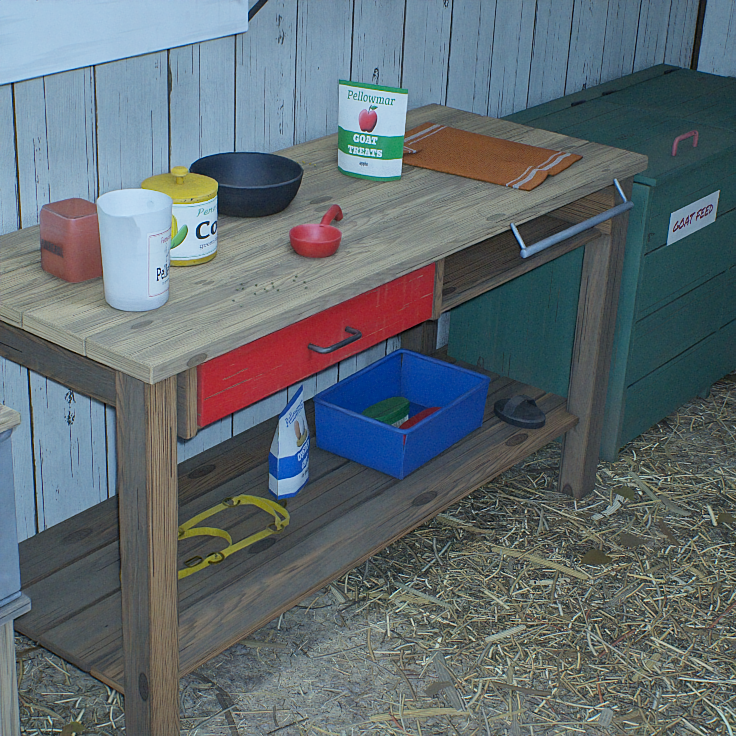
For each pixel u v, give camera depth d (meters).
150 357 2.269
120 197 2.441
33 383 2.924
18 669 2.957
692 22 4.691
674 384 3.993
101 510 3.094
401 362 3.812
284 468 3.137
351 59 3.408
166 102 2.981
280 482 3.148
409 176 3.124
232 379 2.421
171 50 2.948
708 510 3.642
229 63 3.090
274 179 2.980
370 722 2.858
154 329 2.363
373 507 3.153
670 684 3.008
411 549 3.421
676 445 3.942
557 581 3.329
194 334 2.352
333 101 3.398
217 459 3.311
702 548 3.483
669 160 3.642
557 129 3.842
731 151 3.790
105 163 2.900
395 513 3.135
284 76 3.237
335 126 3.431
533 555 3.422
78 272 2.514
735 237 4.018
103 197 2.413
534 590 3.292
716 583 3.351
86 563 2.913
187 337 2.341
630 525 3.552
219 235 2.759
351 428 3.283
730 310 4.147
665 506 3.650
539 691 2.961
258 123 3.216
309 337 2.552
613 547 3.469
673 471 3.812
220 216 2.852
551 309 3.805
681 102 4.140
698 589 3.326
